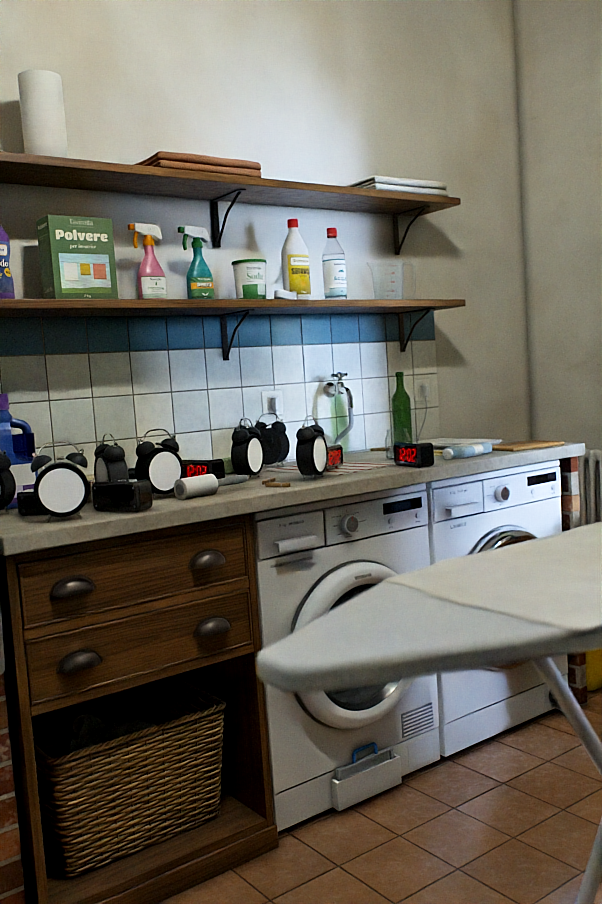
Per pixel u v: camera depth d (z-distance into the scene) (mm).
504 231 3535
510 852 2066
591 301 3379
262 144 2817
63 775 1889
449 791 2384
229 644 2056
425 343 3280
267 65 2819
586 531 1454
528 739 2680
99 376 2501
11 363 2348
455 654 900
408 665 888
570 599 1045
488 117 3456
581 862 2006
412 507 2438
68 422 2450
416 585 1160
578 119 3340
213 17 2694
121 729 2195
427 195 2959
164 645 1953
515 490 2703
